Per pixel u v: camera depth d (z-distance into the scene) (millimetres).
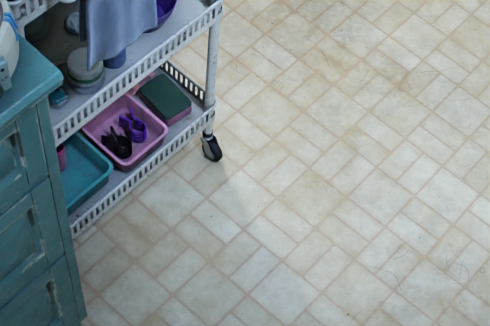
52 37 1624
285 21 2317
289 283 1904
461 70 2313
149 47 1647
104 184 1804
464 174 2133
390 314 1898
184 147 2057
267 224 1977
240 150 2076
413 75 2280
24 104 1103
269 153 2084
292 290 1895
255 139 2100
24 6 1265
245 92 2172
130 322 1792
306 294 1895
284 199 2021
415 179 2105
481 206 2089
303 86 2208
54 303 1536
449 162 2146
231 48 2241
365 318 1884
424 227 2034
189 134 1896
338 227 2001
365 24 2352
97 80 1556
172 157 2036
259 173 2049
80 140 1816
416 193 2083
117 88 1584
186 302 1840
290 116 2152
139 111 1897
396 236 2010
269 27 2298
